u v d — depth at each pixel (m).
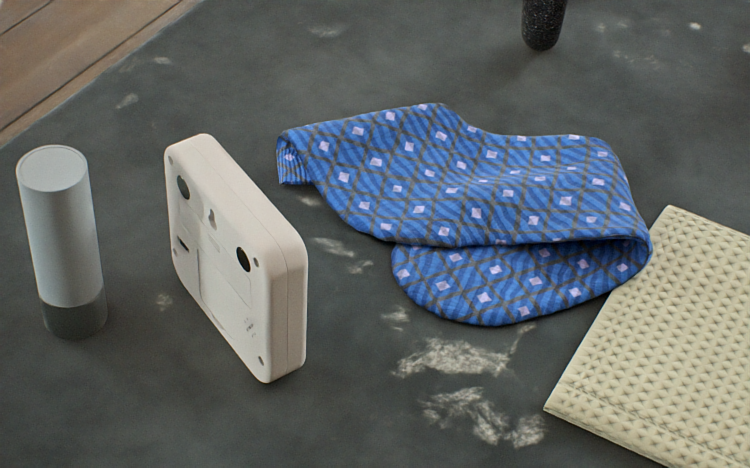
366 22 0.775
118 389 0.587
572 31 0.779
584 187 0.660
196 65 0.741
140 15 2.049
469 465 0.568
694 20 0.792
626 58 0.764
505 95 0.736
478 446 0.575
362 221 0.657
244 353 0.592
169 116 0.711
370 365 0.603
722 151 0.713
